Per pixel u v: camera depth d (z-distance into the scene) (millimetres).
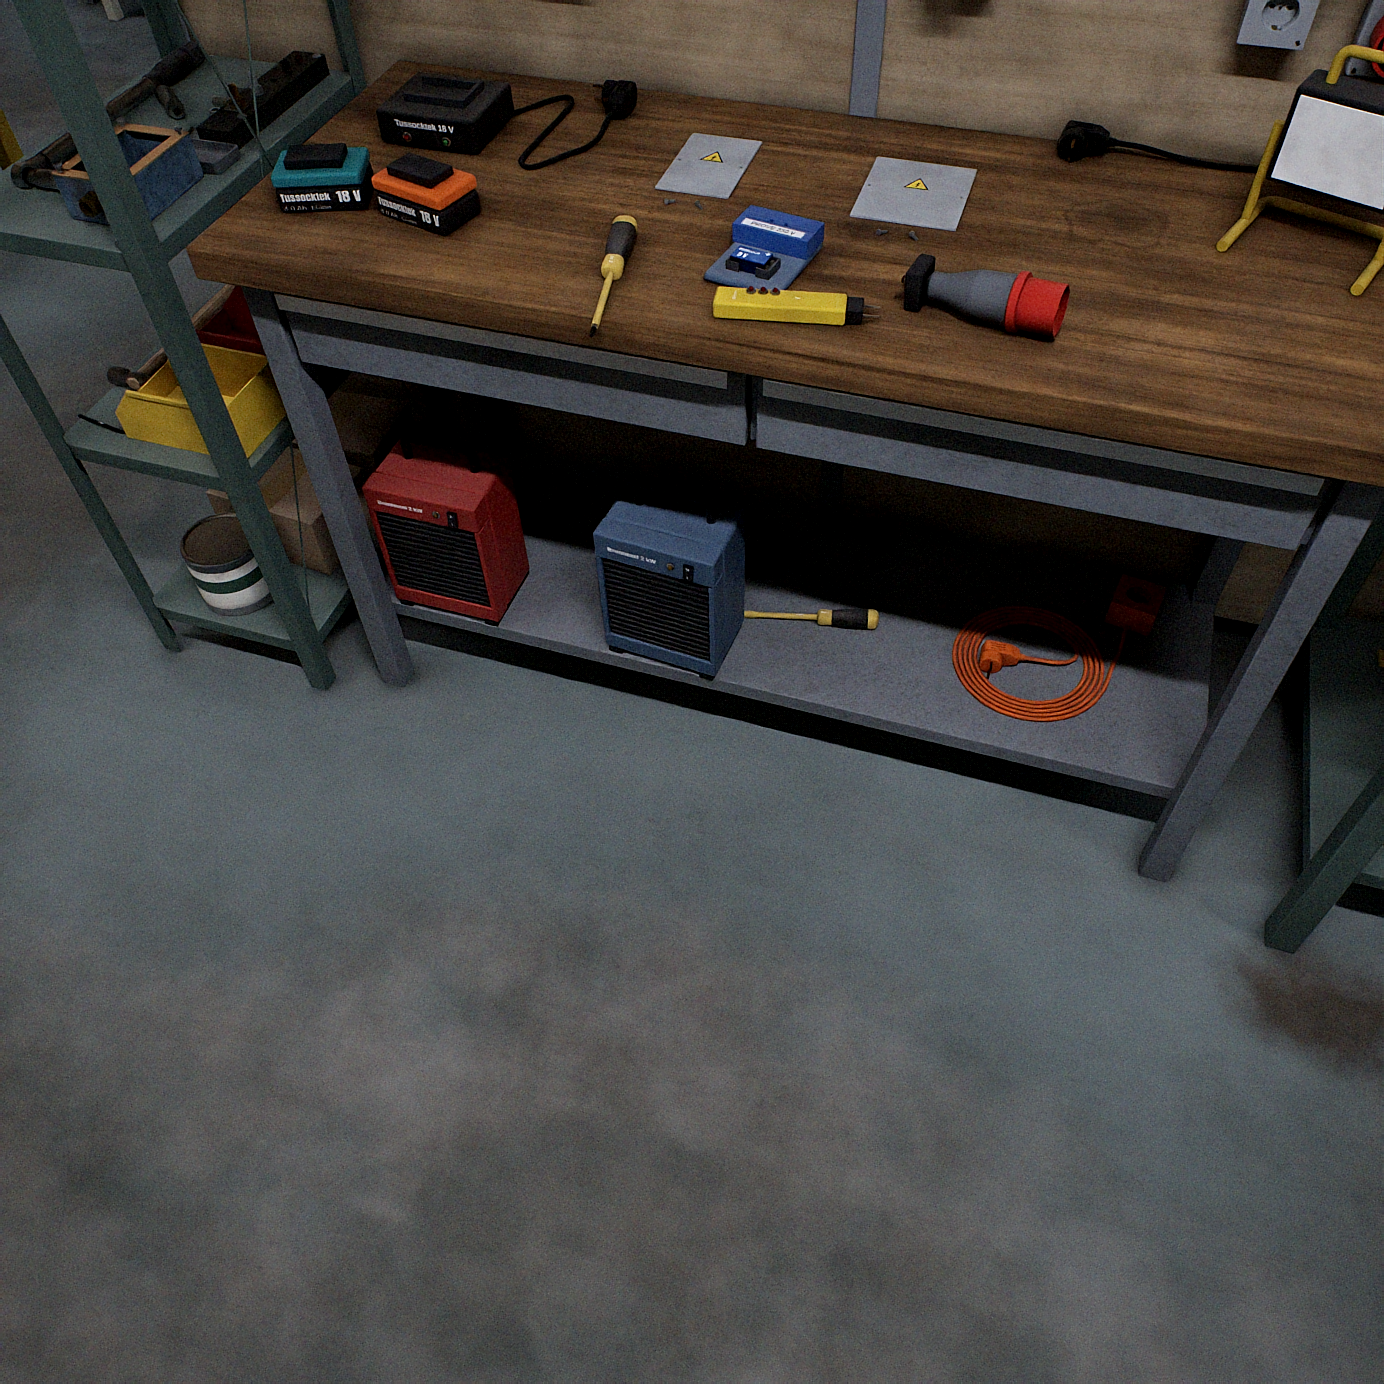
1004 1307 1485
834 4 1559
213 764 2072
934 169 1541
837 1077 1682
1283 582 1402
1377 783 1488
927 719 1866
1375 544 1817
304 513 2118
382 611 2027
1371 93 1265
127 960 1831
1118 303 1336
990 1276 1509
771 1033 1727
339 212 1517
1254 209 1434
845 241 1437
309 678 2160
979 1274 1511
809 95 1660
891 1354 1455
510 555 1988
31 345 2927
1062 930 1820
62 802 2028
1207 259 1390
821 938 1823
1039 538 2123
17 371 1754
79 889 1916
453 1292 1514
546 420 2298
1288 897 1732
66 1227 1578
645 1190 1589
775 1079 1682
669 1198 1582
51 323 2988
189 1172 1620
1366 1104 1635
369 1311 1502
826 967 1792
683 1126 1643
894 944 1813
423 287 1398
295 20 1828
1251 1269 1505
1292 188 1491
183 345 1598
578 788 2017
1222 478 1259
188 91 1812
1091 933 1816
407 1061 1714
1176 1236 1533
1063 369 1258
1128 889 1863
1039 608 2004
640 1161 1614
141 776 2059
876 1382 1436
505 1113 1662
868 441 1407
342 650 2238
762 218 1408
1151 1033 1710
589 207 1507
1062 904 1849
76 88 1333
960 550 2110
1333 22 1394
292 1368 1463
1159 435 1226
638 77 1720
